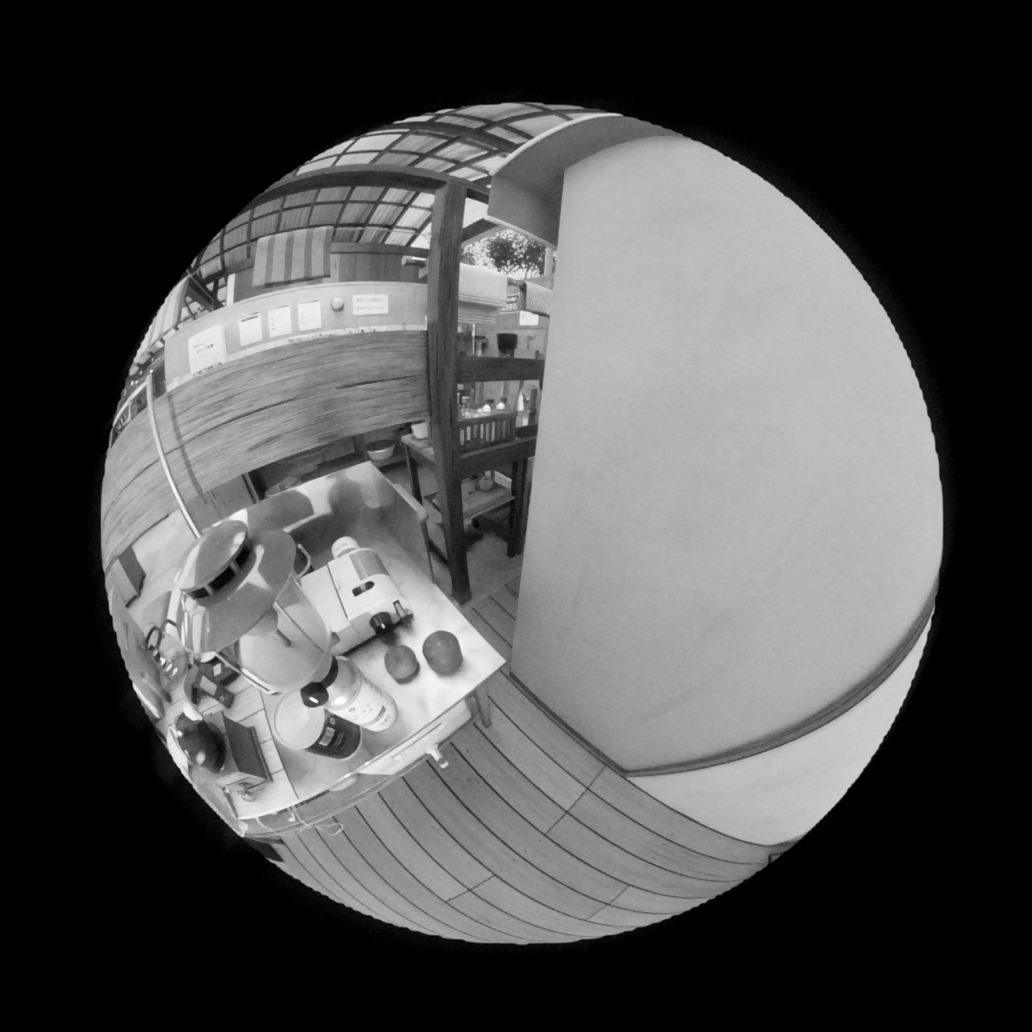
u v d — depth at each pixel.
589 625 0.497
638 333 0.225
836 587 0.152
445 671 0.376
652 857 0.362
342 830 0.371
